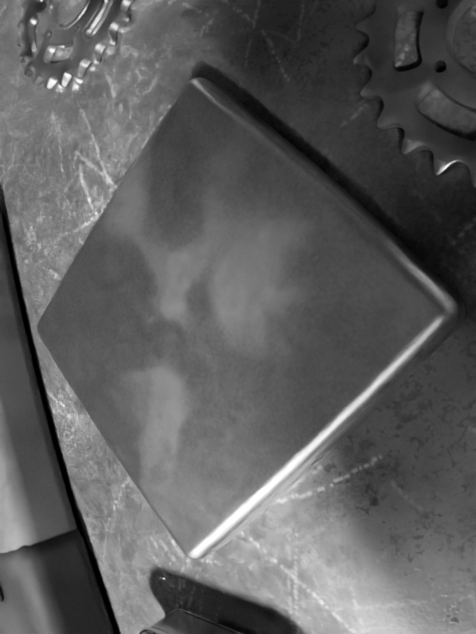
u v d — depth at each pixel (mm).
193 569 156
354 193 124
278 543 139
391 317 105
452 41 107
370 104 120
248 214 123
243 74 140
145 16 159
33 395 183
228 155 125
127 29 164
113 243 148
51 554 164
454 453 113
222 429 129
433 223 114
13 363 181
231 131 125
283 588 138
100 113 171
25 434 175
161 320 139
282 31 132
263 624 142
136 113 162
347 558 128
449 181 111
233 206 125
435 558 115
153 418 142
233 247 126
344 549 128
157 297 139
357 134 123
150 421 142
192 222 132
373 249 107
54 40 179
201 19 147
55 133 185
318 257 114
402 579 120
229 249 126
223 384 128
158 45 157
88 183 175
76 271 157
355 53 122
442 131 108
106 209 149
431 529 116
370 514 124
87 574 173
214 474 131
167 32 154
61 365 162
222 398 129
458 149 106
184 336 135
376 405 117
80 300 156
